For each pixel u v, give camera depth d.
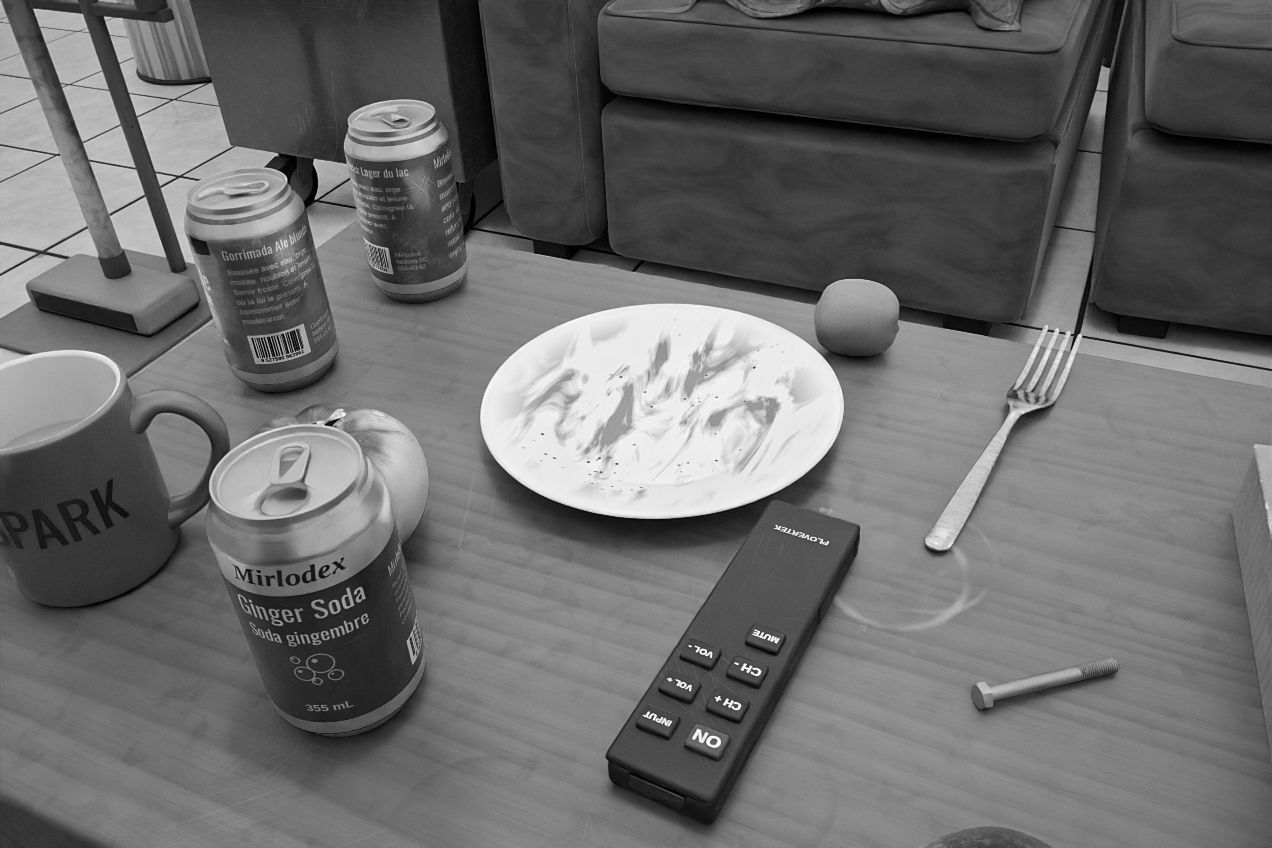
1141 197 1.296
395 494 0.488
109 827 0.412
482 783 0.421
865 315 0.618
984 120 1.228
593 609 0.492
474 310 0.714
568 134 1.478
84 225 1.847
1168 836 0.390
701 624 0.457
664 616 0.487
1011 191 1.280
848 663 0.461
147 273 1.575
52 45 2.706
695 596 0.496
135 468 0.494
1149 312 1.376
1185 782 0.407
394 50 1.522
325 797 0.419
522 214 1.581
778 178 1.398
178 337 1.519
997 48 1.187
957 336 0.663
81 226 1.844
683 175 1.454
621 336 0.653
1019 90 1.194
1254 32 1.165
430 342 0.684
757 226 1.450
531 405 0.602
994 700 0.436
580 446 0.580
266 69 1.642
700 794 0.391
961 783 0.411
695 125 1.409
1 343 1.527
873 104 1.272
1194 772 0.411
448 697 0.455
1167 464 0.556
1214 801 0.400
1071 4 1.290
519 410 0.596
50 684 0.471
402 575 0.420
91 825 0.413
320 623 0.392
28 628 0.498
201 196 0.596
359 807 0.414
